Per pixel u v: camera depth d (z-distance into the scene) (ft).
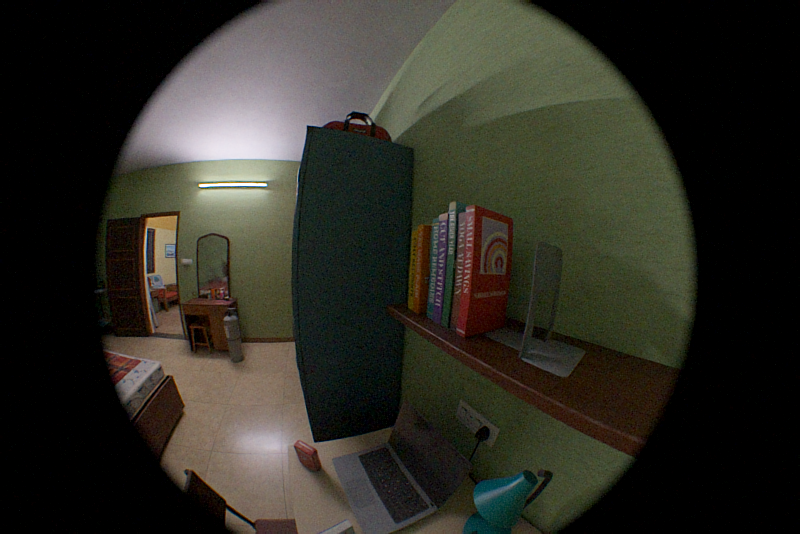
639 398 0.256
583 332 0.854
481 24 1.052
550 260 0.786
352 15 1.600
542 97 0.892
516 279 1.363
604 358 0.590
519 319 1.322
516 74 1.010
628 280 0.605
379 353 2.837
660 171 0.315
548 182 1.053
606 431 0.237
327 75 3.322
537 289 0.739
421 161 2.588
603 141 0.607
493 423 1.392
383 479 1.357
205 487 0.564
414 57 2.593
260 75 2.707
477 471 1.398
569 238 0.962
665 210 0.346
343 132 2.221
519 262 1.337
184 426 2.353
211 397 3.921
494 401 1.435
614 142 0.540
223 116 3.743
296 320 2.275
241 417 3.712
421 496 1.148
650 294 0.471
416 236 1.531
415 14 1.609
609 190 0.663
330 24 1.752
